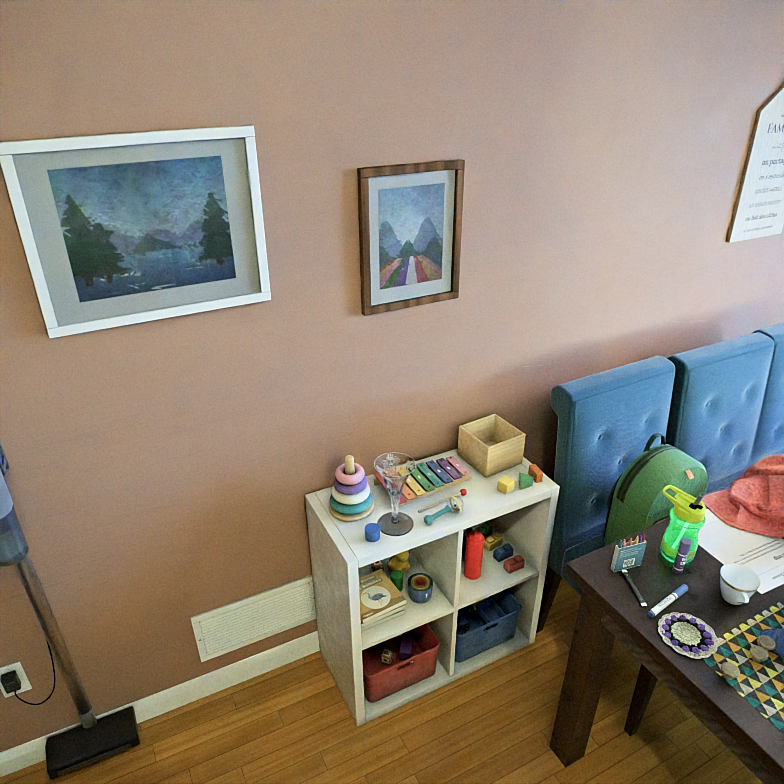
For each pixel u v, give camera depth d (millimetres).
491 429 2039
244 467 1715
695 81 1862
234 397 1608
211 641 1926
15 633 1606
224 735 1894
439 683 2024
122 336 1410
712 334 2464
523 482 1835
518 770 1792
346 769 1800
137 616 1764
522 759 1821
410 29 1409
